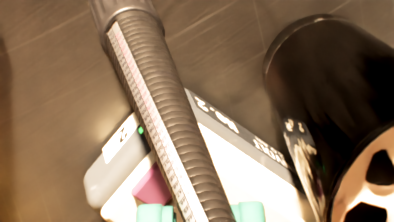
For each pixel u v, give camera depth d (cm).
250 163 48.0
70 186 51.2
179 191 28.3
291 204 49.4
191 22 48.6
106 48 40.4
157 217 27.5
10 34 46.9
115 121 50.1
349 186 37.0
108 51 39.5
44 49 47.6
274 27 49.7
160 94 33.0
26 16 46.7
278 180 48.8
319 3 49.7
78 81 48.7
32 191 50.9
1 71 47.6
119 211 47.5
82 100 49.2
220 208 26.7
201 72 50.0
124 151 48.0
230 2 48.6
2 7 46.2
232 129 48.9
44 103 48.9
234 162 47.6
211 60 49.8
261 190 48.7
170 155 29.9
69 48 47.9
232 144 48.3
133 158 47.5
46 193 51.1
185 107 32.5
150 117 32.5
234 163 47.7
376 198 37.4
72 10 47.1
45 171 50.5
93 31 47.8
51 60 48.0
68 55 48.0
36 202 51.2
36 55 47.7
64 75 48.4
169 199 47.8
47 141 49.8
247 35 49.6
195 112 47.3
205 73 50.0
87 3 47.1
